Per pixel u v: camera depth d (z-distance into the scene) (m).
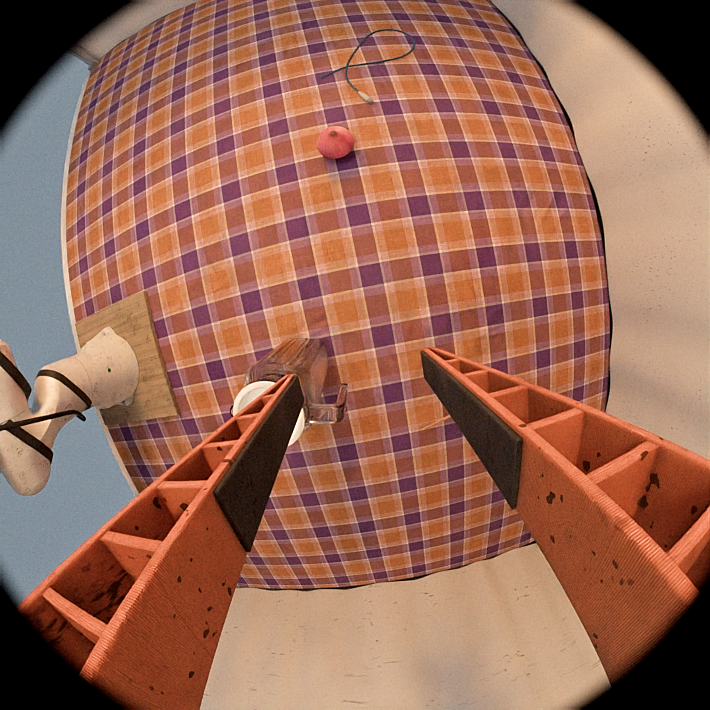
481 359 0.546
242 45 0.376
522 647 0.362
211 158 0.455
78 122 0.383
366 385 0.558
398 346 0.541
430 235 0.494
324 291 0.519
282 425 0.079
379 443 0.586
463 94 0.417
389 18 0.357
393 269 0.509
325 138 0.406
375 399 0.564
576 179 0.450
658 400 0.385
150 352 0.530
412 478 0.607
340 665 0.443
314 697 0.339
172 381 0.559
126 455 0.609
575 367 0.549
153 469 0.615
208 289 0.516
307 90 0.422
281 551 0.667
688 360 0.291
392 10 0.346
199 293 0.518
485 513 0.637
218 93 0.414
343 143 0.412
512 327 0.531
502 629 0.436
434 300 0.521
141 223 0.481
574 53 0.241
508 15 0.307
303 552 0.666
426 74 0.407
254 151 0.455
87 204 0.459
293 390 0.099
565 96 0.370
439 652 0.436
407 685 0.353
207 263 0.505
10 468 0.184
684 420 0.302
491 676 0.317
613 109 0.261
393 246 0.500
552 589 0.489
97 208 0.464
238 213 0.484
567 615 0.386
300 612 0.631
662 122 0.158
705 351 0.243
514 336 0.535
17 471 0.194
